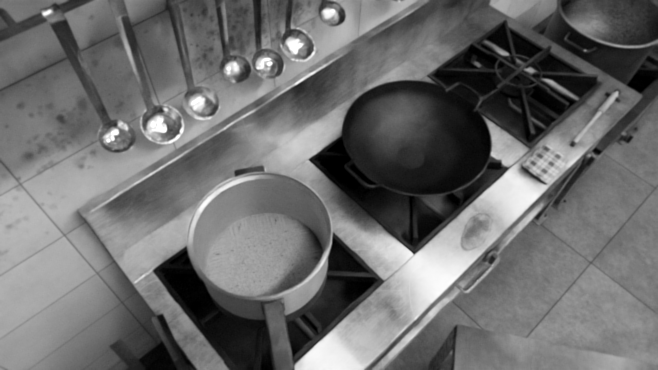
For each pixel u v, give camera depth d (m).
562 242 2.151
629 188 2.316
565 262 2.099
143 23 0.905
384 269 1.226
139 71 0.909
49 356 1.359
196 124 1.177
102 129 0.928
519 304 1.992
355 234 1.278
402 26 1.479
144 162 1.137
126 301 1.452
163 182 1.170
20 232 1.015
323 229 1.108
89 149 1.003
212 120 1.208
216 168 1.281
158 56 0.975
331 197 1.338
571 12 2.105
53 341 1.328
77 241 1.148
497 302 1.994
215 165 1.270
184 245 1.249
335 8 1.160
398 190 1.253
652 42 1.790
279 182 1.115
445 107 1.402
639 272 2.082
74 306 1.295
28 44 0.786
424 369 1.844
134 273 1.205
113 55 0.904
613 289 2.037
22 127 0.869
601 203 2.266
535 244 2.142
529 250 2.126
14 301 1.129
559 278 2.058
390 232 1.281
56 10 0.718
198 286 1.429
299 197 1.131
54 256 1.127
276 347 0.912
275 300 0.961
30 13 0.758
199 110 1.054
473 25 1.746
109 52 0.895
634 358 1.885
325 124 1.479
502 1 1.966
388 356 1.669
